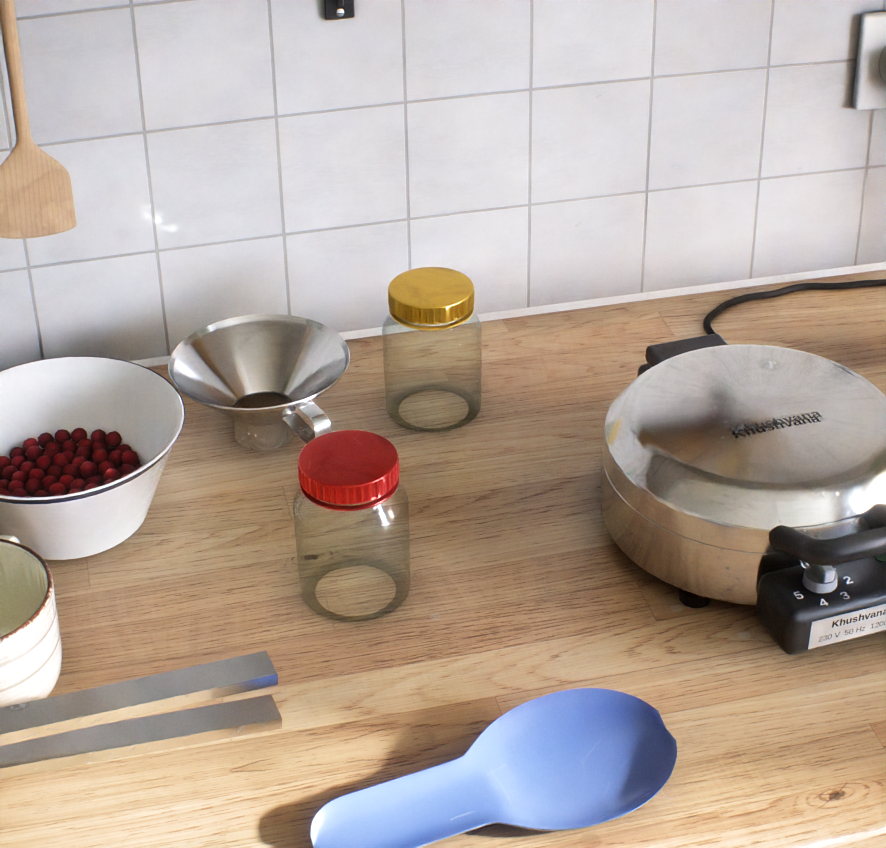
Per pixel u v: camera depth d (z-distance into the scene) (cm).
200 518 120.4
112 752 95.0
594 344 139.7
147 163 128.4
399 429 129.5
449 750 101.0
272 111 128.7
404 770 99.7
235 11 123.7
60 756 93.9
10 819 96.2
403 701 104.6
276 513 120.8
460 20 128.5
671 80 135.5
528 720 100.5
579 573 114.9
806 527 106.3
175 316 136.0
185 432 129.4
